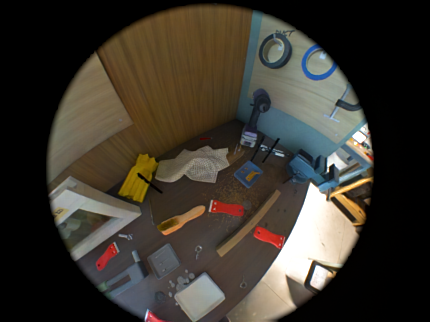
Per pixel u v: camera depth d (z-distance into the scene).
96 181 0.239
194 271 0.168
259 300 0.484
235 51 0.253
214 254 0.193
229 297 0.129
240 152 0.359
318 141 0.279
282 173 0.329
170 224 0.202
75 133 0.126
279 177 0.319
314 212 0.943
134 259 0.170
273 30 0.153
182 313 0.105
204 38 0.174
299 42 0.133
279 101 0.322
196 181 0.317
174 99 0.278
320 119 0.230
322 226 0.812
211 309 0.107
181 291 0.130
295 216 0.232
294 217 0.230
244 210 0.258
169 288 0.139
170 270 0.163
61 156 0.117
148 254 0.184
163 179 0.307
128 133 0.246
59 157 0.114
